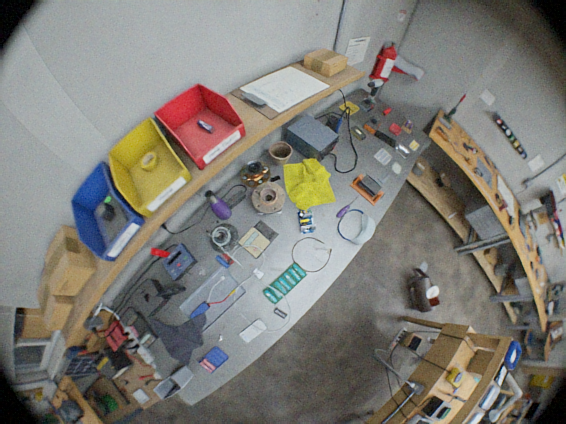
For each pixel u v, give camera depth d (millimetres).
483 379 286
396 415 545
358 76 600
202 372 588
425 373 696
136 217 330
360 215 880
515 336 1058
